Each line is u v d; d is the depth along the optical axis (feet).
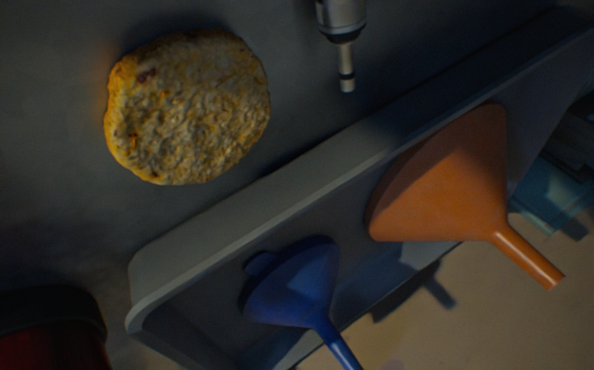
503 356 1.446
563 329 1.484
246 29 0.496
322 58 0.607
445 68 0.835
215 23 0.466
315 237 1.004
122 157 0.473
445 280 1.627
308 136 0.722
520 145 1.273
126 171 0.539
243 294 0.972
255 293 0.952
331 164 0.693
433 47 0.757
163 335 0.676
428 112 0.737
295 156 0.742
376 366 1.457
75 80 0.419
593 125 1.616
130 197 0.576
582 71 0.990
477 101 0.726
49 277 0.591
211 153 0.557
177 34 0.435
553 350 1.445
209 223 0.654
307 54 0.584
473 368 1.430
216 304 0.954
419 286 1.620
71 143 0.465
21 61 0.378
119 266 0.667
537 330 1.489
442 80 0.796
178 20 0.439
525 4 0.844
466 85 0.770
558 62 1.021
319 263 0.988
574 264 1.626
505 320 1.518
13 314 0.544
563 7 0.895
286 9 0.510
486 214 1.006
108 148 0.499
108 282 0.679
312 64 0.604
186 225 0.661
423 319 1.543
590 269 1.609
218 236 0.631
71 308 0.596
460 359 1.450
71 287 0.634
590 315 1.505
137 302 0.584
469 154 0.966
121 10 0.398
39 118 0.424
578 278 1.592
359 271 1.429
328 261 1.014
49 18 0.367
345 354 0.943
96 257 0.620
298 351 1.318
